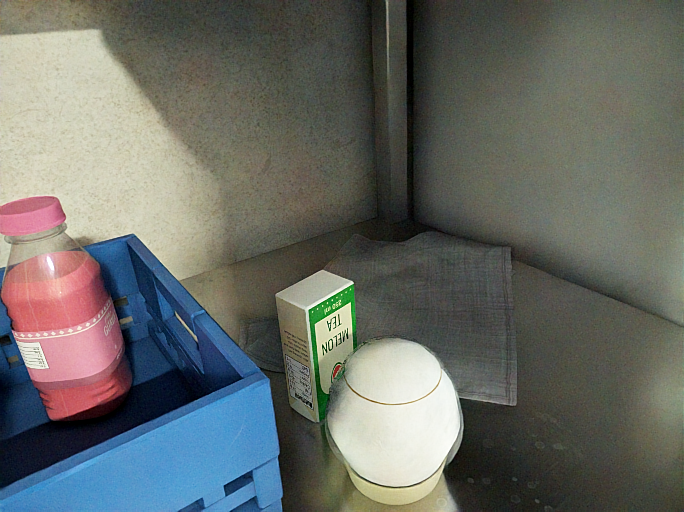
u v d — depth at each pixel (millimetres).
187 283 694
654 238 572
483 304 564
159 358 518
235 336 571
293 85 741
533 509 356
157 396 465
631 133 560
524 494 367
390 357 341
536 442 410
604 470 382
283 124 752
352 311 435
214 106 683
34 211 371
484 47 683
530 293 621
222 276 707
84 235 639
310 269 712
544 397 456
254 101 714
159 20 611
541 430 421
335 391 355
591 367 490
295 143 774
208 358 362
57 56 563
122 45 597
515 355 510
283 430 437
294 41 720
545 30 606
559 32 593
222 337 340
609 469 383
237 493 318
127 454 259
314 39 737
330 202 849
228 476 304
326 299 405
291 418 450
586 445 405
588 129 598
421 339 544
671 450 396
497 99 690
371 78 817
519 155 687
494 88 689
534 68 632
